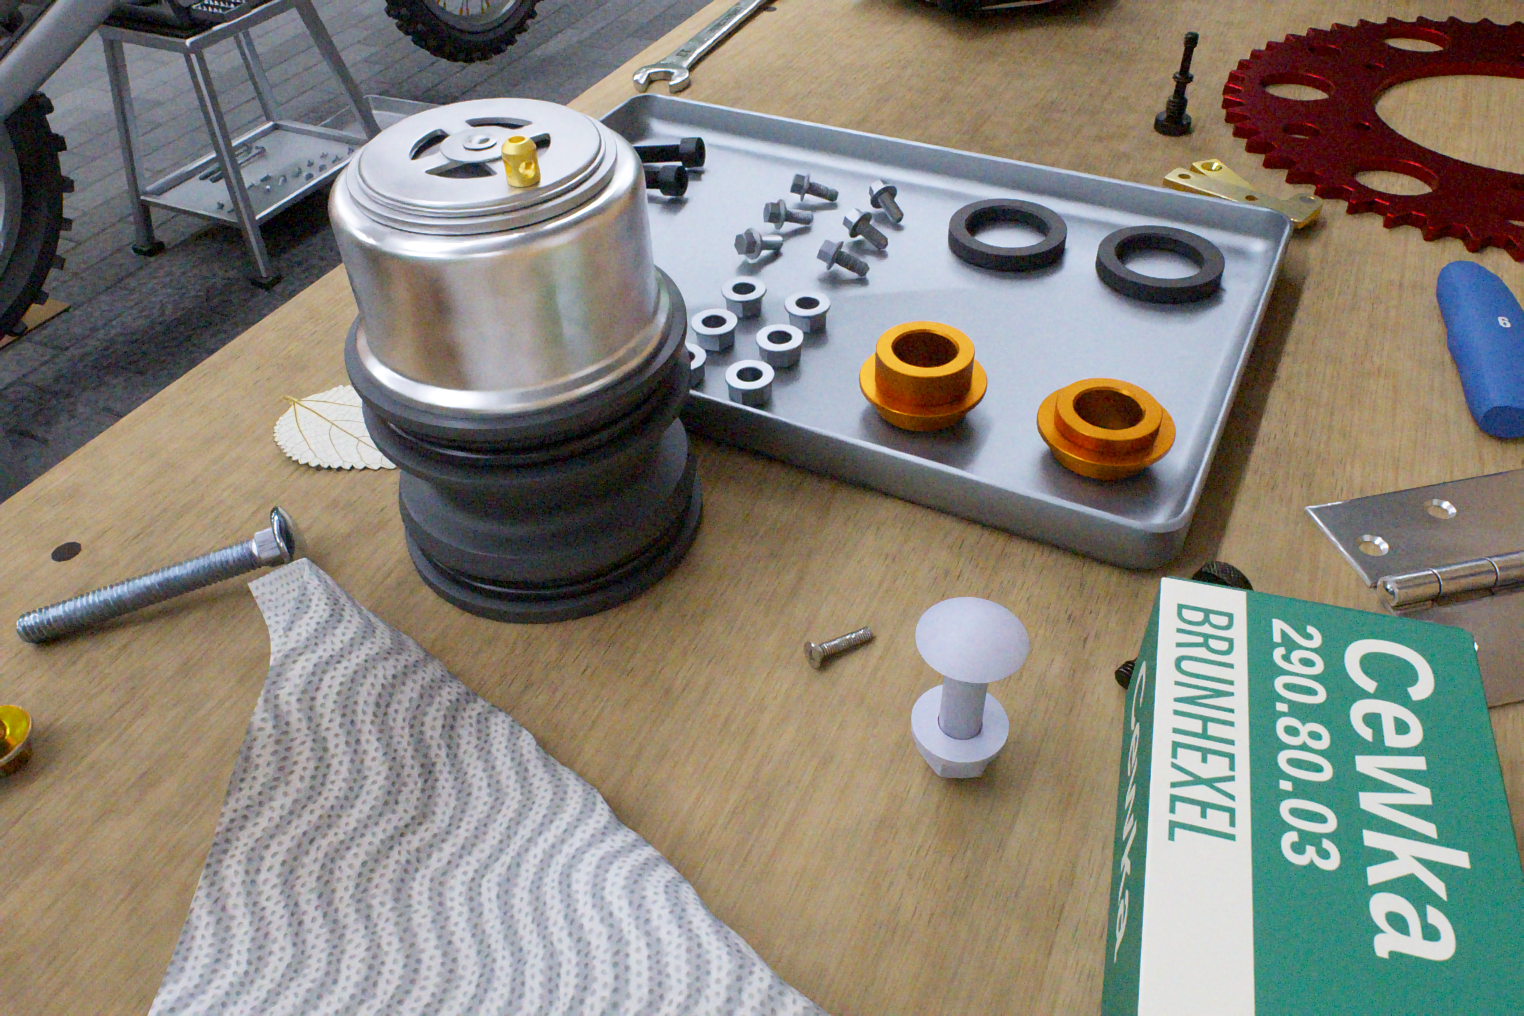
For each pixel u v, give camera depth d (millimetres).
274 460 371
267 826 255
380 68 2958
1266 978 188
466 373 263
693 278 440
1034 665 296
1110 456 335
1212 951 192
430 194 247
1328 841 207
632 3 3259
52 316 2097
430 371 266
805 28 643
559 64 2935
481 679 299
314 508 352
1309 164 486
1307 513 334
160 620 319
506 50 2807
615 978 222
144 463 372
